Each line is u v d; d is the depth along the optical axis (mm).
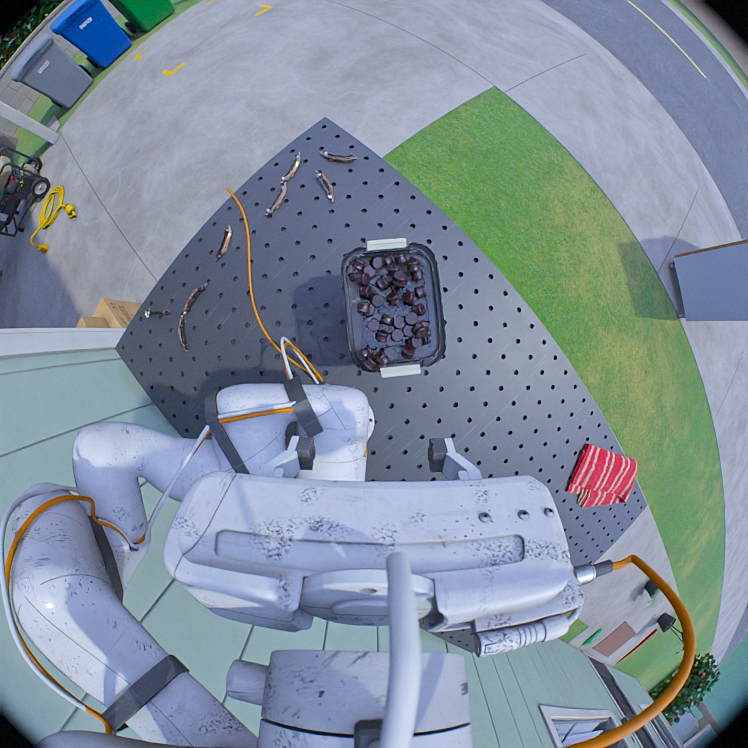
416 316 401
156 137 1200
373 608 97
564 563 100
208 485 141
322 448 345
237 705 264
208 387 655
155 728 61
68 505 152
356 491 145
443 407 660
